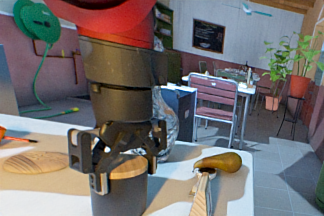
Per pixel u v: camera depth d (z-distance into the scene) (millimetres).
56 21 2957
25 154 540
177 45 6758
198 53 6843
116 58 310
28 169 501
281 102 7416
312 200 2100
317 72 7374
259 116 5037
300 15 6606
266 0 6118
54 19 2930
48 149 606
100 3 275
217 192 558
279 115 5585
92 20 283
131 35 309
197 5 6445
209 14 6522
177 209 474
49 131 701
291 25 6679
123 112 338
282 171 2563
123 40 307
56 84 3295
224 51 6845
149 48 336
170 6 6439
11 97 1306
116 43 307
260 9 6520
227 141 3135
